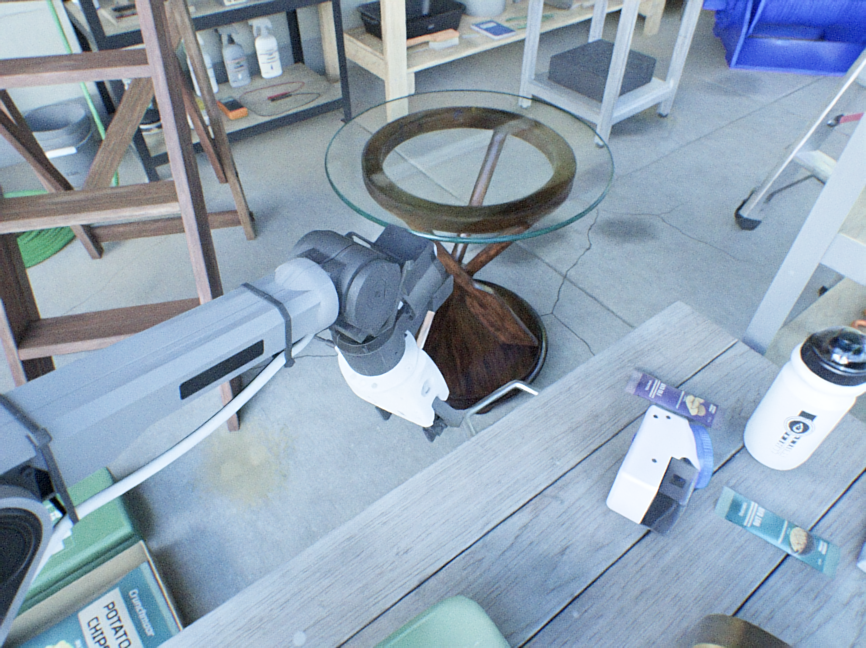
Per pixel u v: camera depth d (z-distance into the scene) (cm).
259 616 60.0
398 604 60.9
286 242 200.7
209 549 125.5
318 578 62.7
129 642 109.4
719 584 62.2
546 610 60.4
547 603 60.9
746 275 188.1
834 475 71.2
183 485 136.2
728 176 229.8
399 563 63.8
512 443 74.5
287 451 142.5
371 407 151.7
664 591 61.7
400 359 53.8
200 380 33.9
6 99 149.4
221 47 257.8
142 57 125.0
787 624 59.4
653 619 59.8
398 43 237.2
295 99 251.6
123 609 113.5
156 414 32.1
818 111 179.0
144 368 31.6
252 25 260.8
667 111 262.6
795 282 79.7
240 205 188.5
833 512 67.9
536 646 58.0
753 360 84.2
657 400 78.2
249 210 214.2
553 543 65.4
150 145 224.0
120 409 29.9
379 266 43.0
